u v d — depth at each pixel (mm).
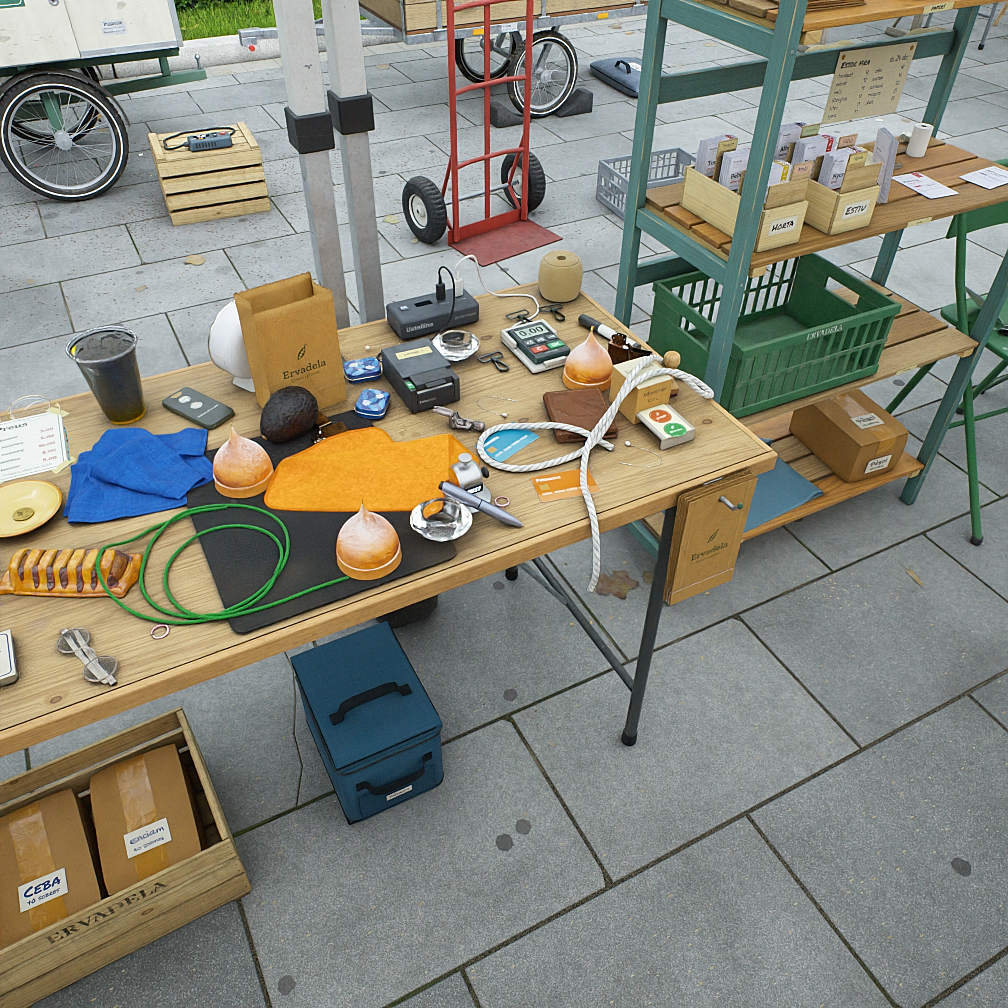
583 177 3898
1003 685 1852
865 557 2136
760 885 1530
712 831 1605
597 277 3197
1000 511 2263
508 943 1455
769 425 2299
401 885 1524
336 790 1617
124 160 3629
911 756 1723
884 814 1631
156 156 3327
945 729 1770
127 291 3092
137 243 3374
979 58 5345
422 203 3295
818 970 1426
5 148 3403
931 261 3315
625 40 5583
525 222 3527
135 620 1012
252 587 1046
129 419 1288
